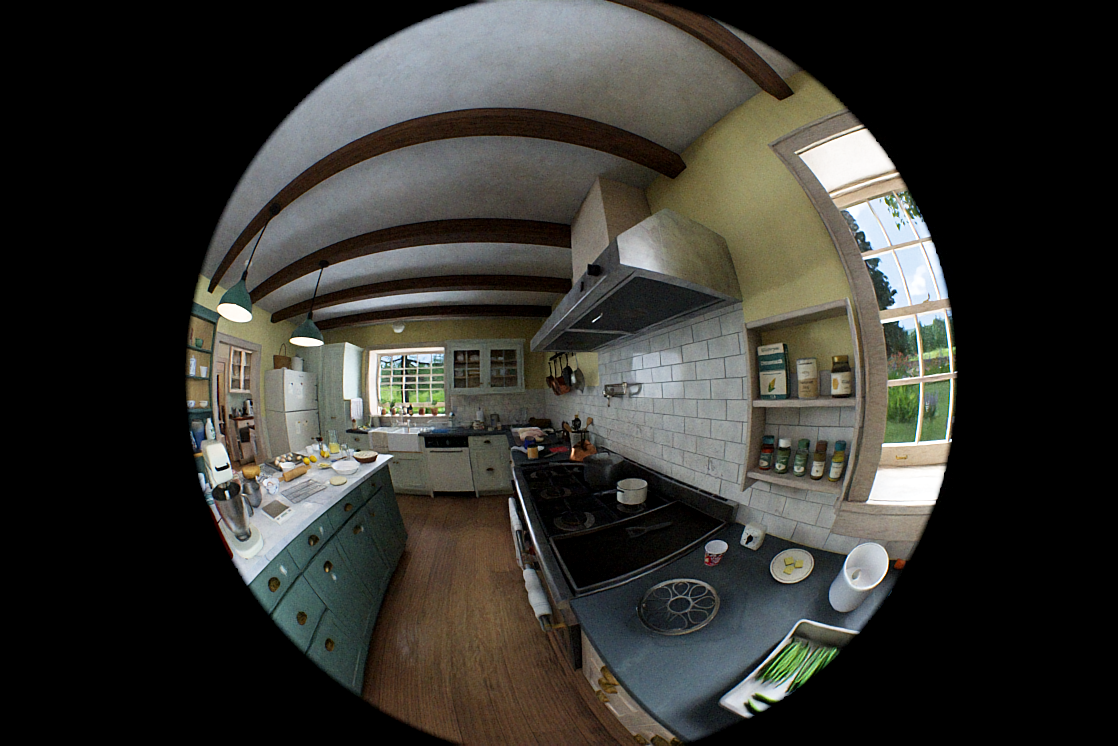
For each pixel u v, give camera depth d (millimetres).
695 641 163
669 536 616
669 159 647
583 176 935
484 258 1746
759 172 355
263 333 766
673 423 1000
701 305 724
